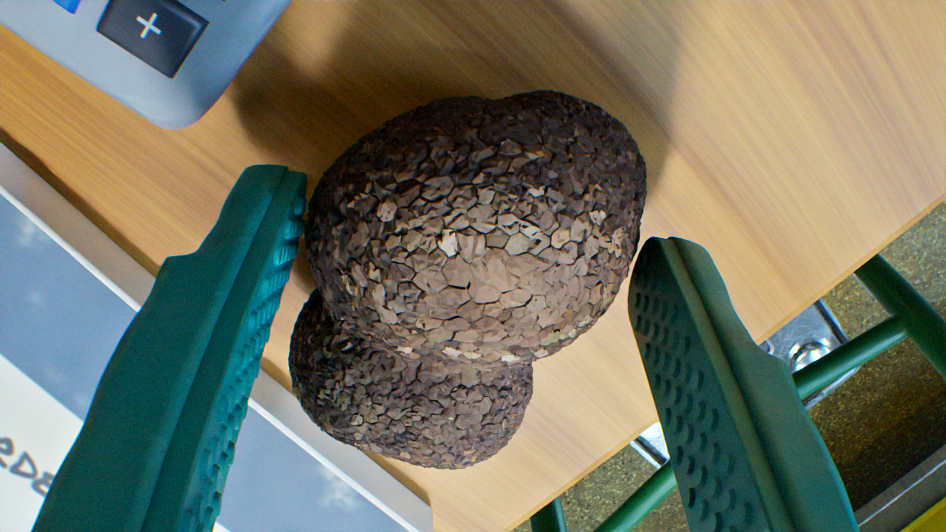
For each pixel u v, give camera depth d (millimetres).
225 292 91
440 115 109
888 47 137
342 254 114
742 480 94
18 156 131
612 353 182
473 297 111
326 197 115
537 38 133
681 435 112
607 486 1299
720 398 102
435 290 110
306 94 135
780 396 105
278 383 175
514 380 141
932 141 151
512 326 116
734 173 155
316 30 127
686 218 161
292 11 124
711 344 111
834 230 166
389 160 107
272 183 114
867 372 1206
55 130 129
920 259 1074
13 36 117
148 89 118
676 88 142
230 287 93
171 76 116
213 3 109
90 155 134
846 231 166
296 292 162
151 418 73
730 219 162
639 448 786
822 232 166
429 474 199
